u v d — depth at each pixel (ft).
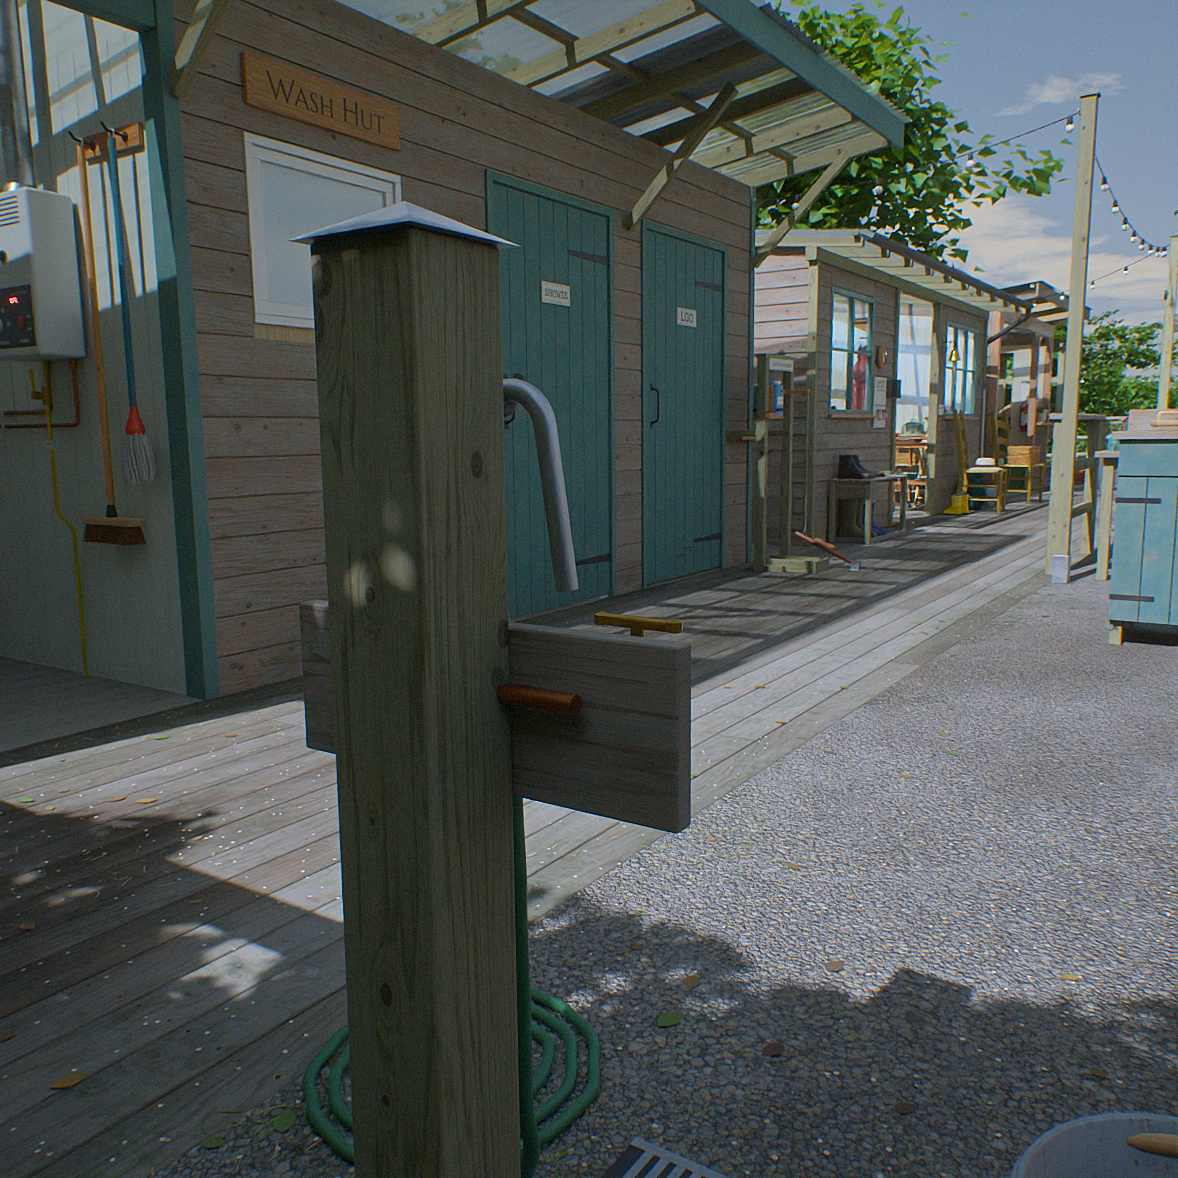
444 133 13.979
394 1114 2.668
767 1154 4.182
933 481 34.543
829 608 16.976
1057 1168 2.965
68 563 12.691
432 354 2.350
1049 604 17.062
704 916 6.220
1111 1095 4.537
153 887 6.717
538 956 5.769
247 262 11.517
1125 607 13.650
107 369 11.716
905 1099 4.515
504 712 2.670
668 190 18.977
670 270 19.270
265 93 11.479
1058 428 20.091
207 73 10.947
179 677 11.713
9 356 11.766
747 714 10.636
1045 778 8.608
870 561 22.882
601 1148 4.226
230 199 11.282
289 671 12.424
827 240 24.601
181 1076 4.739
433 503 2.388
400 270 2.289
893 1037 4.972
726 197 20.885
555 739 2.634
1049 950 5.785
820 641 14.268
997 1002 5.267
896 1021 5.105
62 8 11.308
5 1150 4.275
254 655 11.979
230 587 11.635
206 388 11.194
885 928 6.051
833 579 20.187
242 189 11.400
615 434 18.081
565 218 16.417
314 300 2.452
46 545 12.920
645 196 17.492
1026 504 39.353
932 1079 4.652
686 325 19.868
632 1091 4.585
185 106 10.760
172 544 11.465
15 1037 5.068
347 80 12.522
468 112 14.345
